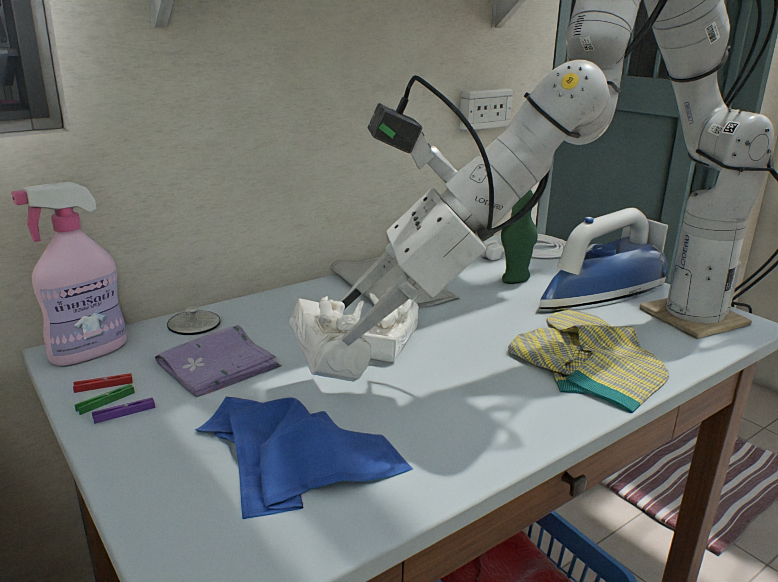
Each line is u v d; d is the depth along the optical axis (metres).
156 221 1.044
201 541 0.622
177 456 0.739
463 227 0.708
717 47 0.877
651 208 2.384
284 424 0.760
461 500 0.682
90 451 0.743
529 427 0.805
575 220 2.623
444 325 1.060
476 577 1.367
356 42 1.152
